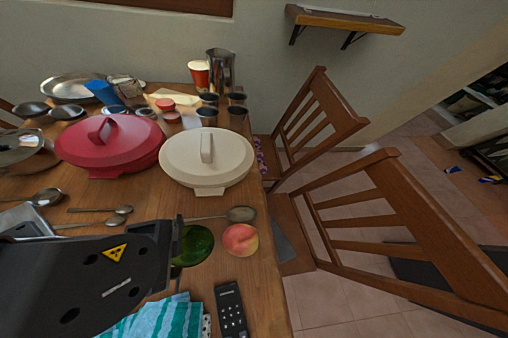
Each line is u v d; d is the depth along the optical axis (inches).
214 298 11.71
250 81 29.54
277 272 13.08
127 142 14.29
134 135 14.83
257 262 13.31
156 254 4.41
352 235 43.47
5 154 13.44
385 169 13.83
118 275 3.51
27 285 2.52
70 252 2.98
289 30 22.22
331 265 20.81
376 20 19.15
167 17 19.91
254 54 24.96
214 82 22.04
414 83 32.80
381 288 14.58
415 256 12.44
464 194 55.95
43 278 2.62
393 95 35.62
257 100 34.11
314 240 41.67
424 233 11.71
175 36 21.90
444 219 10.59
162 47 23.07
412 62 28.25
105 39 21.64
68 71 25.36
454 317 28.42
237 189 17.01
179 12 20.17
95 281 3.15
